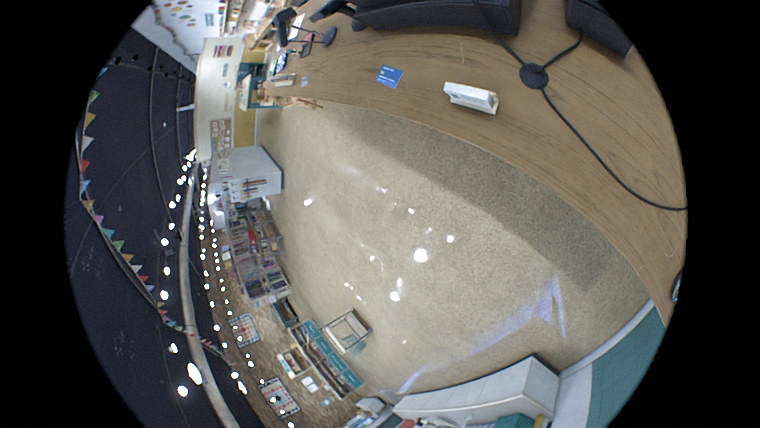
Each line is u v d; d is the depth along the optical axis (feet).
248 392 12.493
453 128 1.091
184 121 19.928
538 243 2.948
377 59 1.313
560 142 0.620
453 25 0.743
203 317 14.930
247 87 8.023
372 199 6.334
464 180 3.962
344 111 6.256
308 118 8.261
